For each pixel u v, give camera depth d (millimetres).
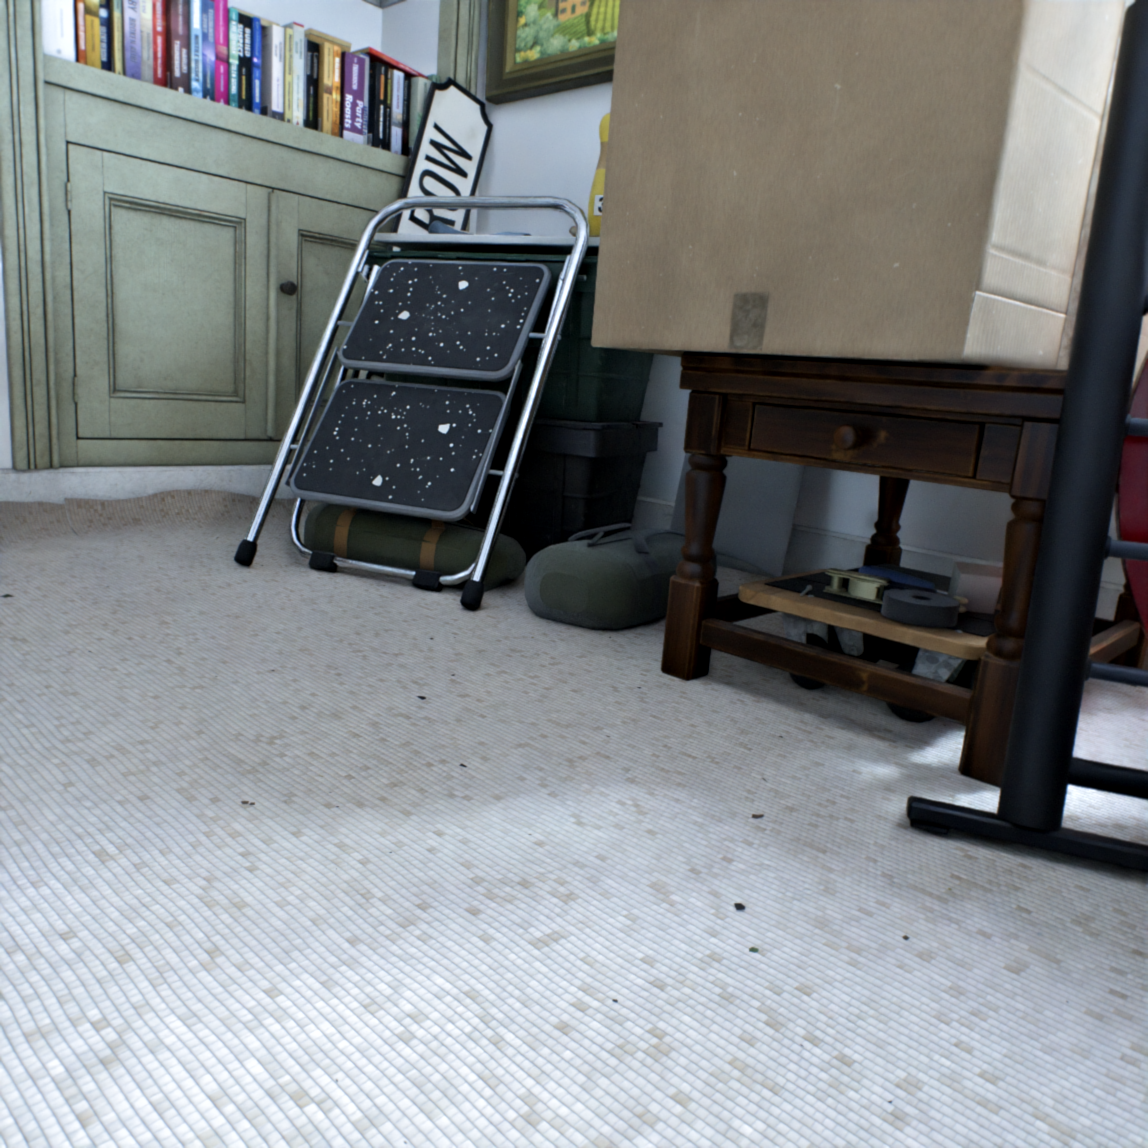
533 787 855
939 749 1036
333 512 1692
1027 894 737
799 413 1065
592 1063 515
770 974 608
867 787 917
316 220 2146
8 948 571
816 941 649
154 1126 450
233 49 1950
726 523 1829
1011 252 876
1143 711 1236
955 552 1686
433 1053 513
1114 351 781
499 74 2311
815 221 965
